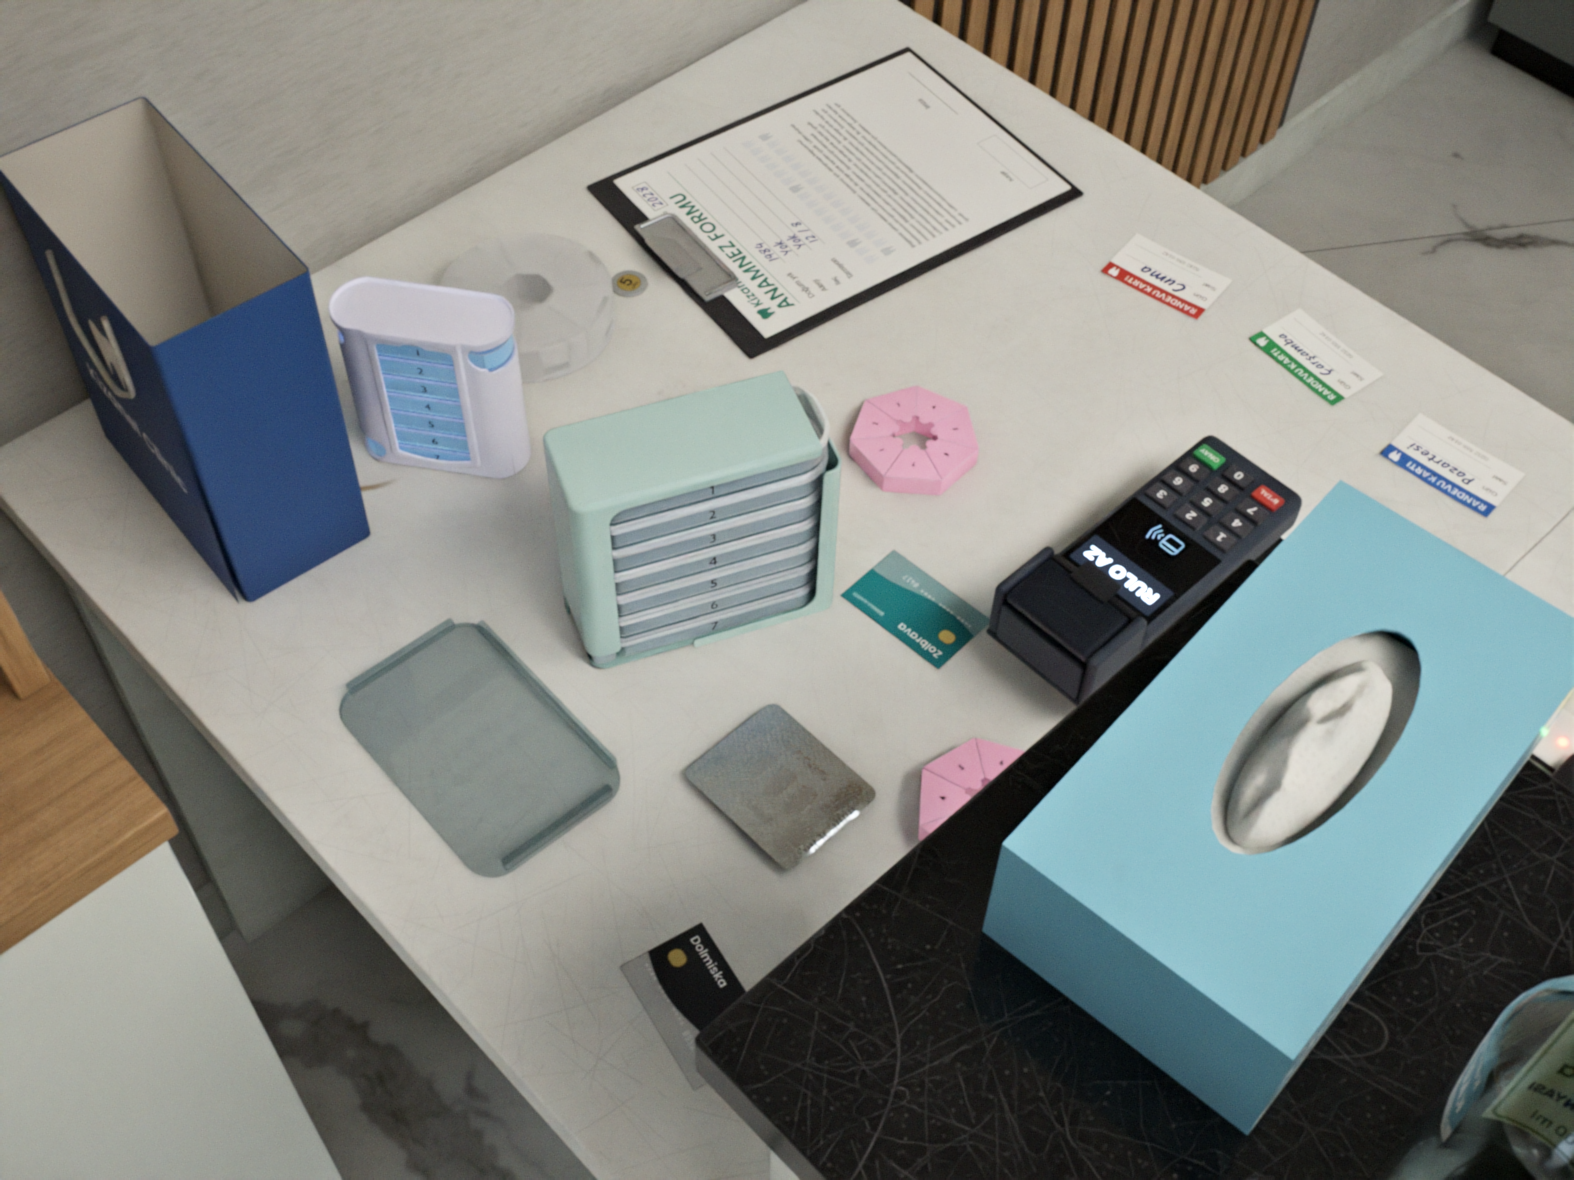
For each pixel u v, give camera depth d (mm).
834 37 1557
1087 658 1072
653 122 1482
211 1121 1292
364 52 1291
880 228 1402
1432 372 1330
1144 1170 610
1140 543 1140
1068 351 1334
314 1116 1728
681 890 1059
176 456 1087
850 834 1084
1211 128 2345
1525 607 677
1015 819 691
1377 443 1286
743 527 1194
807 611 1178
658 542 1073
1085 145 1477
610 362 1316
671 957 1032
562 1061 994
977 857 681
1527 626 671
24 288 1206
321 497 1153
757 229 1398
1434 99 2711
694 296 1354
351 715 1127
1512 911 672
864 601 1189
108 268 1174
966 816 691
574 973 1025
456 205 1415
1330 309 1368
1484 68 2760
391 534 1215
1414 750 637
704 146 1457
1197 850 611
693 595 1184
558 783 1101
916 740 1126
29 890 983
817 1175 612
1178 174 2358
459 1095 1744
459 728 1123
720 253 1381
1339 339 1349
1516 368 2373
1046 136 1483
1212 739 638
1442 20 2691
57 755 1034
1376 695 644
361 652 1156
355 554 1204
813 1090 624
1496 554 1227
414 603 1180
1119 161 1466
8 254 1182
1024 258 1394
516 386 1192
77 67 1135
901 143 1465
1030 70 1951
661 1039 1003
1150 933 591
